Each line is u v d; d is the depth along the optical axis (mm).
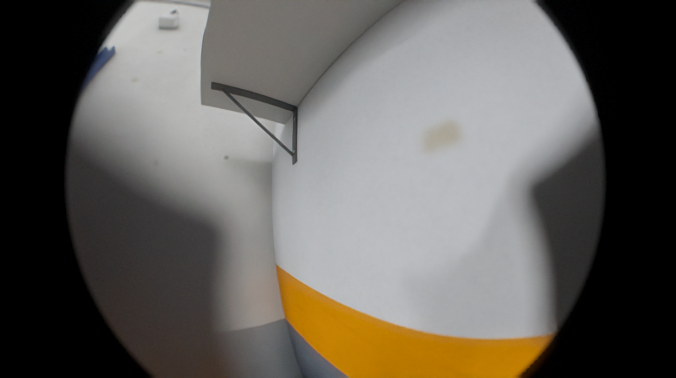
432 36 94
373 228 146
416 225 112
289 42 185
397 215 127
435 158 104
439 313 76
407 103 125
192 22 284
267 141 495
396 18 126
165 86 247
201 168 326
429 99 107
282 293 349
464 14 56
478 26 51
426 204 107
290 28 159
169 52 233
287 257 320
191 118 321
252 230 383
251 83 255
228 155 391
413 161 120
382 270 130
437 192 101
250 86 262
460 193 87
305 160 282
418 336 80
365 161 164
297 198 295
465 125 84
